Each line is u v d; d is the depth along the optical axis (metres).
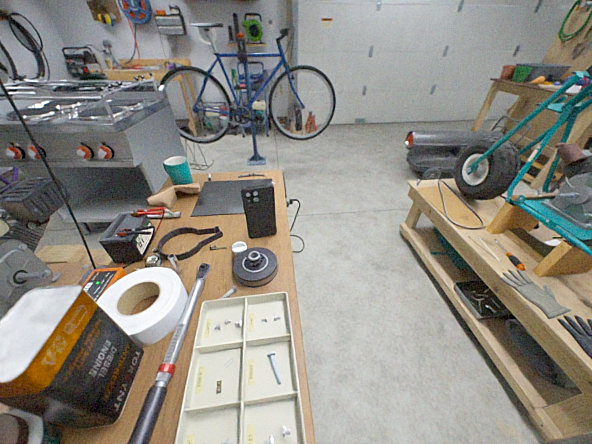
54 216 2.066
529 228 1.210
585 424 0.792
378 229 1.936
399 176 2.665
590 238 0.873
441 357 1.166
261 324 0.468
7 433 0.283
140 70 3.037
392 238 1.850
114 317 0.427
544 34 3.655
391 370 1.121
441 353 1.181
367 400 1.028
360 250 1.746
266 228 0.658
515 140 3.059
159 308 0.440
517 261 1.035
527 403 0.943
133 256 0.587
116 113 1.357
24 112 1.355
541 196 1.074
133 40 3.250
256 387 0.384
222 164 2.904
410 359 1.159
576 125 2.059
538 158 2.875
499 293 1.034
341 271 1.590
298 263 1.645
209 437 0.336
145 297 0.514
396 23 3.382
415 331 1.269
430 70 3.814
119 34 3.196
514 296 0.968
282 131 2.493
